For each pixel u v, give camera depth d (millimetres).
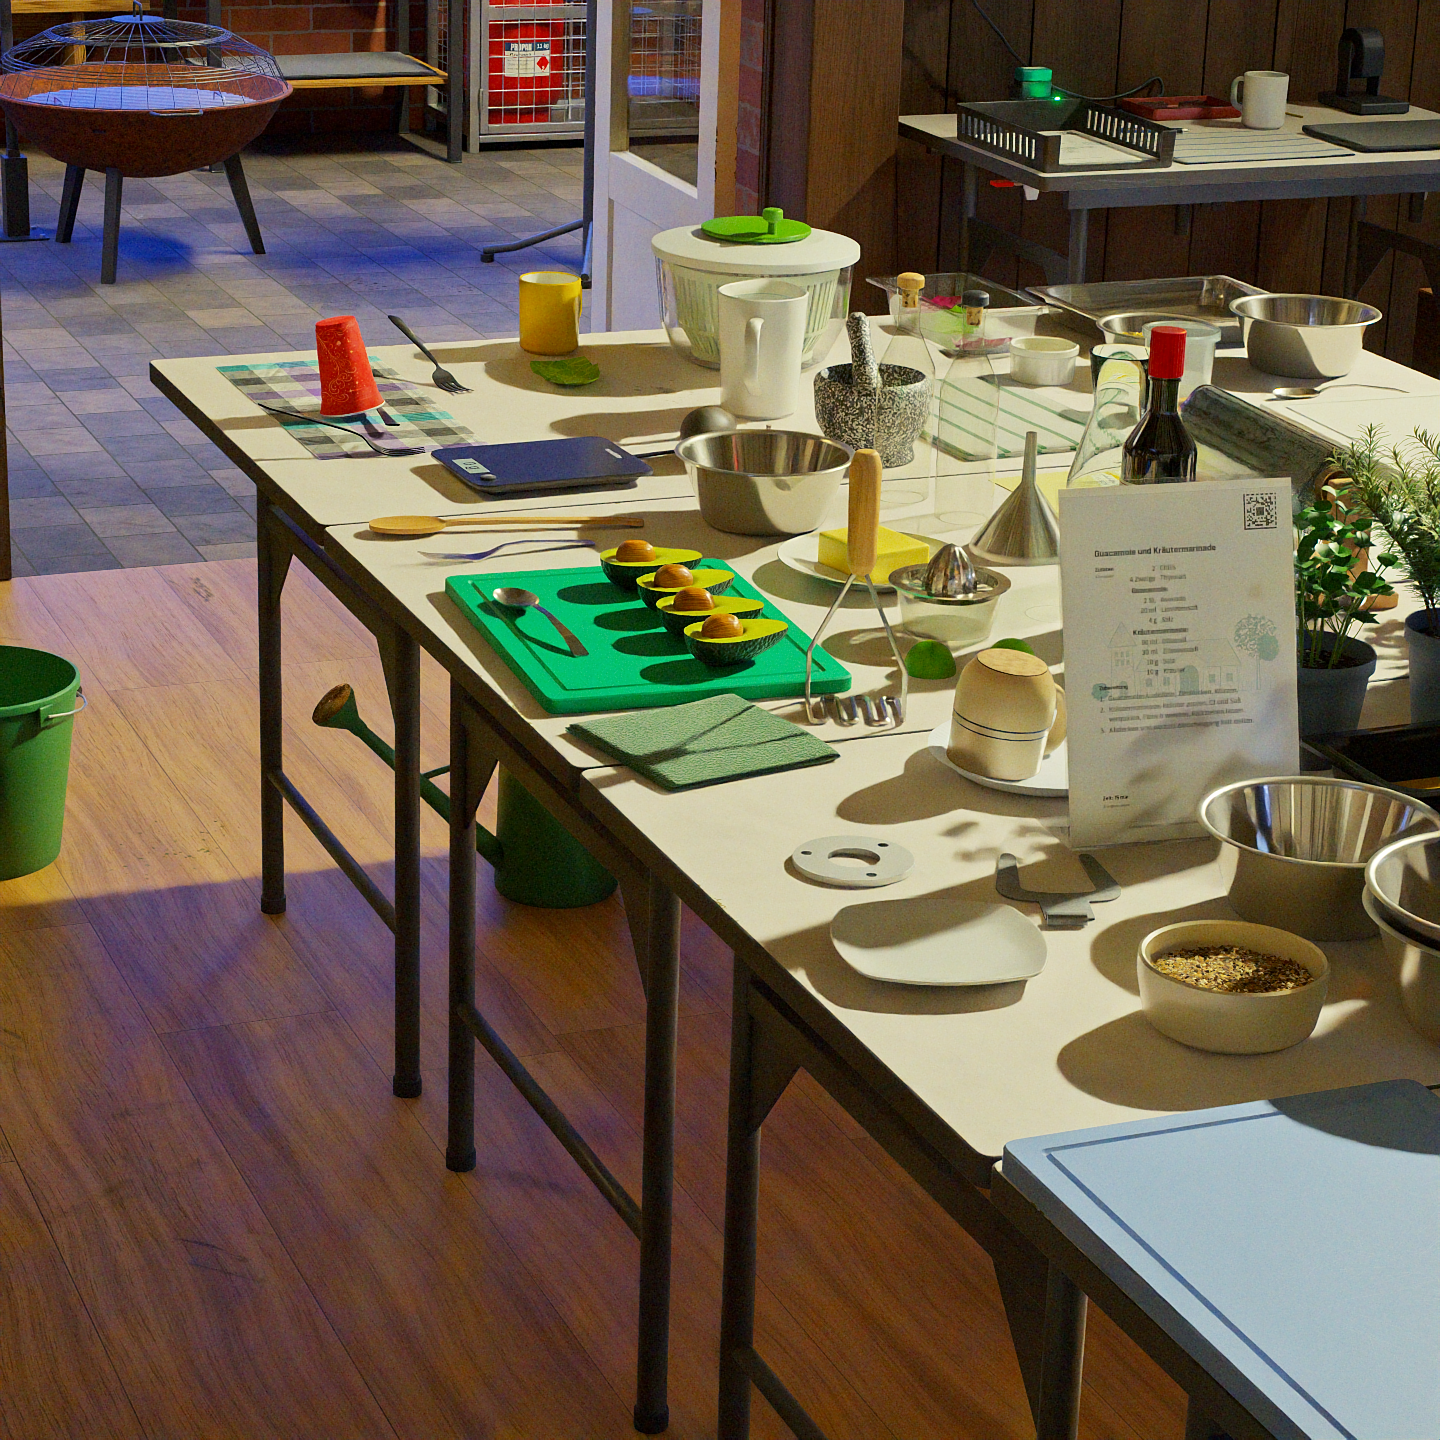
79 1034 4189
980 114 5935
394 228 8997
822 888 2744
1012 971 2571
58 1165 3856
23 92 8508
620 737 3044
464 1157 3866
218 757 5135
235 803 4955
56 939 4464
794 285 4209
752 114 6274
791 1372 3473
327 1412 3372
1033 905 2723
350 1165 3879
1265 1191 2219
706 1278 3654
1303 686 3007
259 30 10189
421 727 5291
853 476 3071
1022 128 5796
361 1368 3454
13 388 7241
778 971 2598
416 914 3978
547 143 10301
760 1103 3006
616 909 4620
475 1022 3759
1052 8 6384
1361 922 2656
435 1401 3398
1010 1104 2376
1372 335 6891
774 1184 3867
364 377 4105
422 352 4463
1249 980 2496
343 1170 3867
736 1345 3109
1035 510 3640
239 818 4898
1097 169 5783
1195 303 4871
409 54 10390
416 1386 3424
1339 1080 2430
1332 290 6820
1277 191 5946
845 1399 3426
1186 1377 2059
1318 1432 1937
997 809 2926
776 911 2695
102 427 6957
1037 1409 2549
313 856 4768
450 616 3393
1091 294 4806
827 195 6130
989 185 6451
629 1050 4194
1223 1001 2432
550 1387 3431
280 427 4074
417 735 3906
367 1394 3407
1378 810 2769
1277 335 4441
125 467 6672
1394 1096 2366
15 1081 4058
